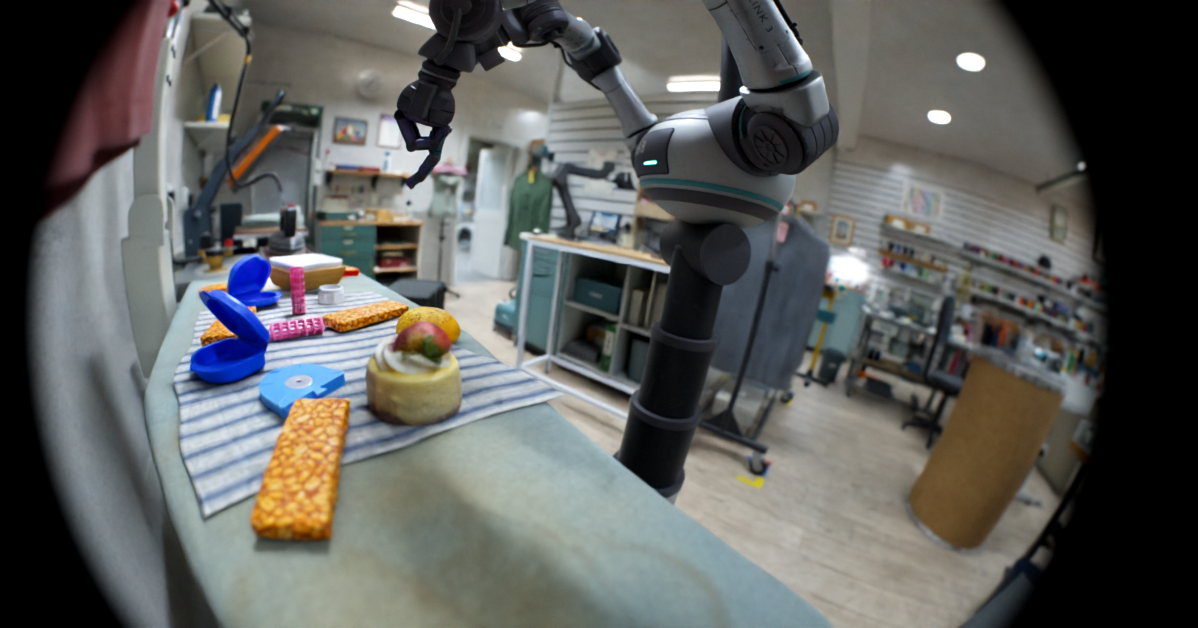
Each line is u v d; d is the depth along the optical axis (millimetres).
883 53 1570
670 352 554
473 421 267
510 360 2591
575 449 252
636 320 2155
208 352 245
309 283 515
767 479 1523
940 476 1049
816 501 1346
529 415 289
